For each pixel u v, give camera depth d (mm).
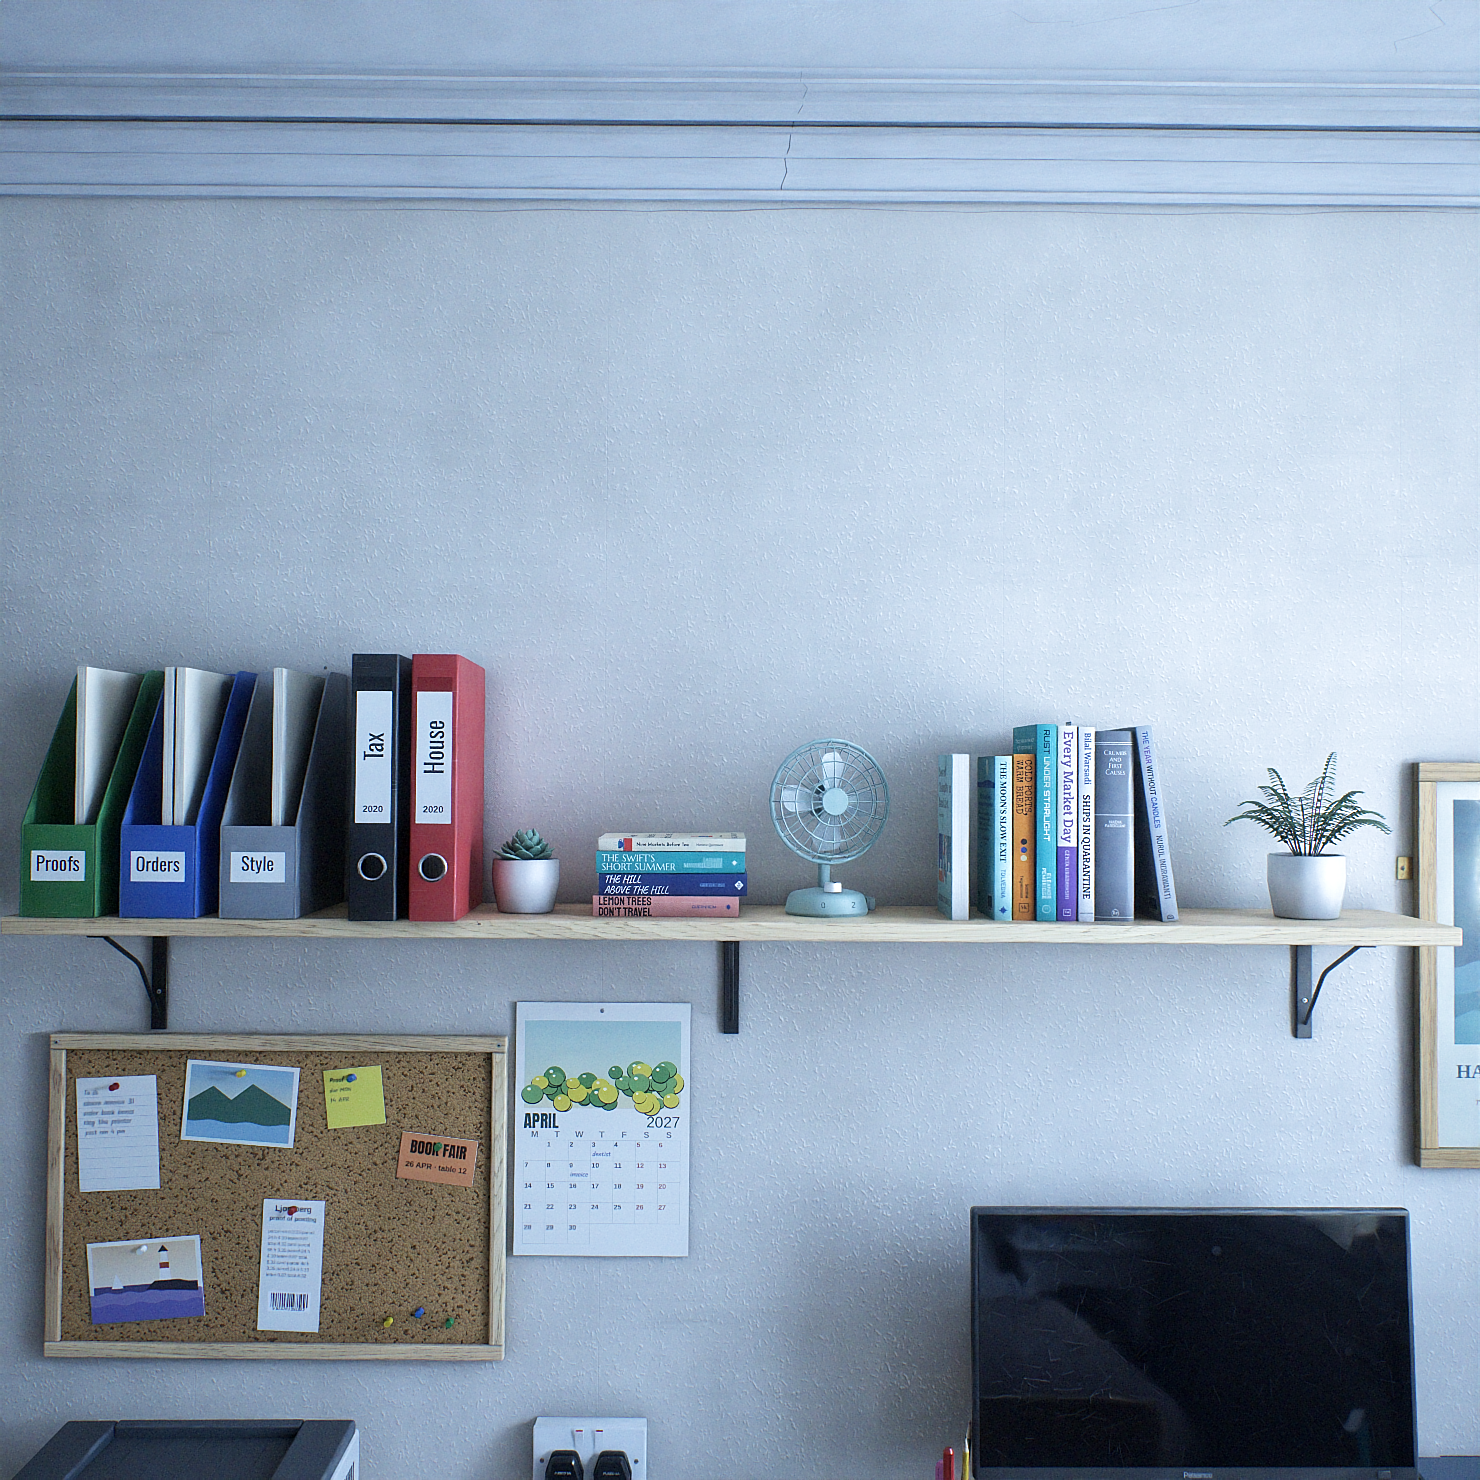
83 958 1914
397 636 1925
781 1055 1910
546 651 1924
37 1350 1901
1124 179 1925
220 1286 1891
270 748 1870
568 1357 1900
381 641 1925
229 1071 1897
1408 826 1917
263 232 1939
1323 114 1843
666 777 1920
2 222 1940
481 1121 1896
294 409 1933
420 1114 1897
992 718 1921
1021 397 1932
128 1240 1893
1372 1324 1757
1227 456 1930
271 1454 1749
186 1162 1895
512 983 1913
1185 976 1912
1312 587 1925
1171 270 1936
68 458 1931
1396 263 1936
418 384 1933
